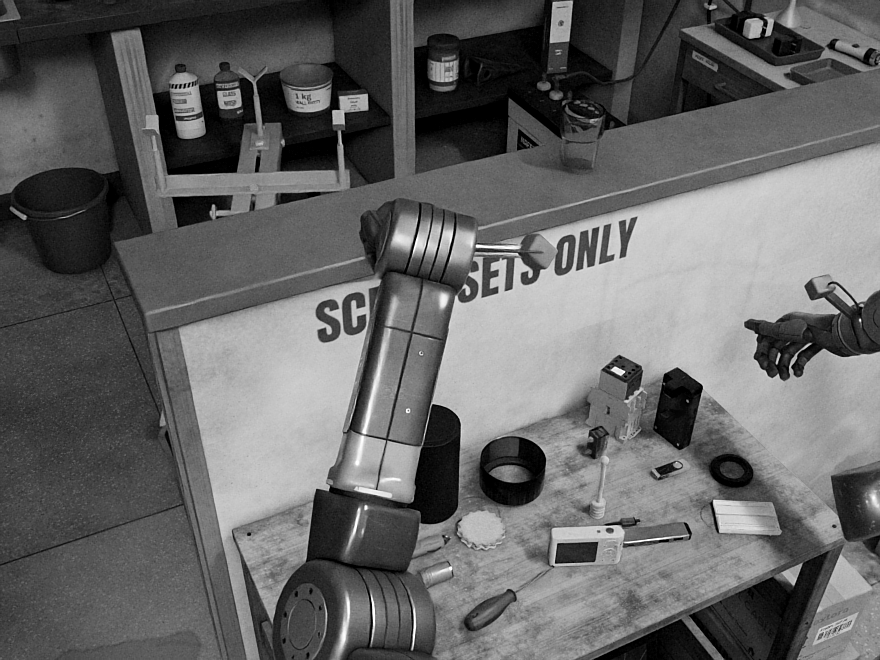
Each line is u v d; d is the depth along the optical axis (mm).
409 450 743
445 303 760
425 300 757
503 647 1190
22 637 2055
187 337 1119
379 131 3340
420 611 722
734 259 1502
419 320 754
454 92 3364
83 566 2202
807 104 1496
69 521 2303
